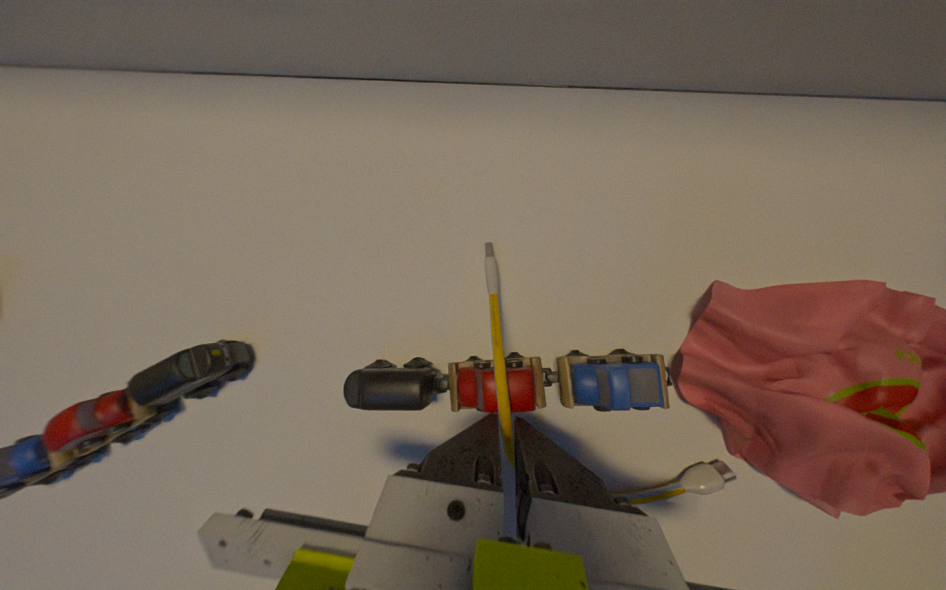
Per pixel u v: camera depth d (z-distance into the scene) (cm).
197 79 30.1
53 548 23.8
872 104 21.7
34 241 29.2
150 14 24.4
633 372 17.0
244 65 28.2
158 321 26.0
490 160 24.7
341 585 8.1
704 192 22.1
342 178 26.1
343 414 22.7
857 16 17.2
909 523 17.5
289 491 22.3
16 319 27.9
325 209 25.8
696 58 21.0
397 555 8.0
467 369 18.8
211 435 23.7
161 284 26.6
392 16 21.4
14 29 28.3
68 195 29.6
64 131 31.1
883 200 20.5
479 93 25.8
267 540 9.0
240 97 29.0
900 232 20.1
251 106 28.7
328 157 26.6
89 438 21.0
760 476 18.8
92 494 24.1
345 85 27.7
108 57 30.0
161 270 26.8
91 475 24.4
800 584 17.7
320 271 24.9
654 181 22.7
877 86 20.9
